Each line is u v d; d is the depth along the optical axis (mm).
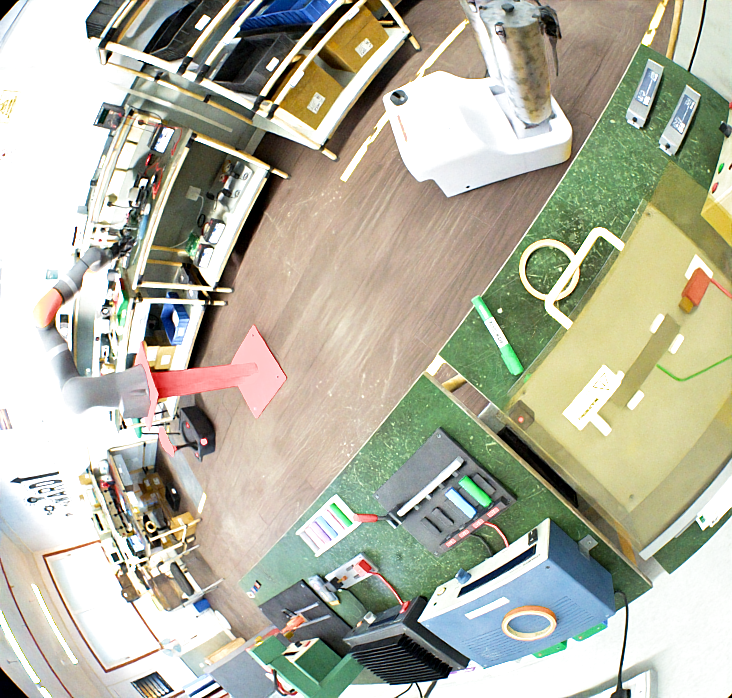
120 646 1615
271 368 1775
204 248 1709
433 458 501
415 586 539
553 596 297
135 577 2822
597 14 623
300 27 860
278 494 1859
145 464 3117
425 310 1298
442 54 1138
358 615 629
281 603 795
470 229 1179
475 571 444
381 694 579
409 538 543
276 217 1740
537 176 1015
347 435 1534
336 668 554
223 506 2295
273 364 1764
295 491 1768
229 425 2089
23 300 1049
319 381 1607
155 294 2043
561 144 808
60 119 656
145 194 1224
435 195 1242
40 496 1684
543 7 380
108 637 1597
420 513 516
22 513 1420
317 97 1193
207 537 2623
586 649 297
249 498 2050
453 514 484
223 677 1139
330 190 1525
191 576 3265
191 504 2709
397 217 1340
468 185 1099
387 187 1356
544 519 413
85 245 1156
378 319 1413
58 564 1889
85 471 2248
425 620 403
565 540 365
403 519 518
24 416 1332
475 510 454
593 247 368
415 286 1315
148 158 1257
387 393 1407
